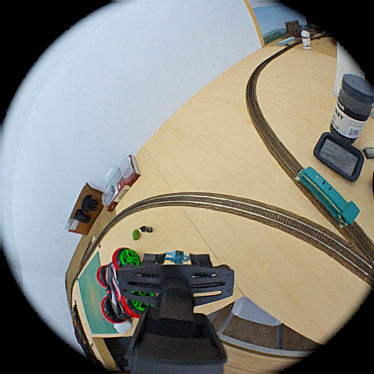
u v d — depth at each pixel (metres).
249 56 0.535
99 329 0.355
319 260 0.163
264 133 0.319
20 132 0.224
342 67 0.119
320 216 0.192
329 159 0.204
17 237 0.362
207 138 0.428
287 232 0.218
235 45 0.473
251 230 0.261
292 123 0.288
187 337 0.063
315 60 0.290
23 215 0.373
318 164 0.224
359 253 0.112
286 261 0.199
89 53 0.238
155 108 0.561
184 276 0.135
